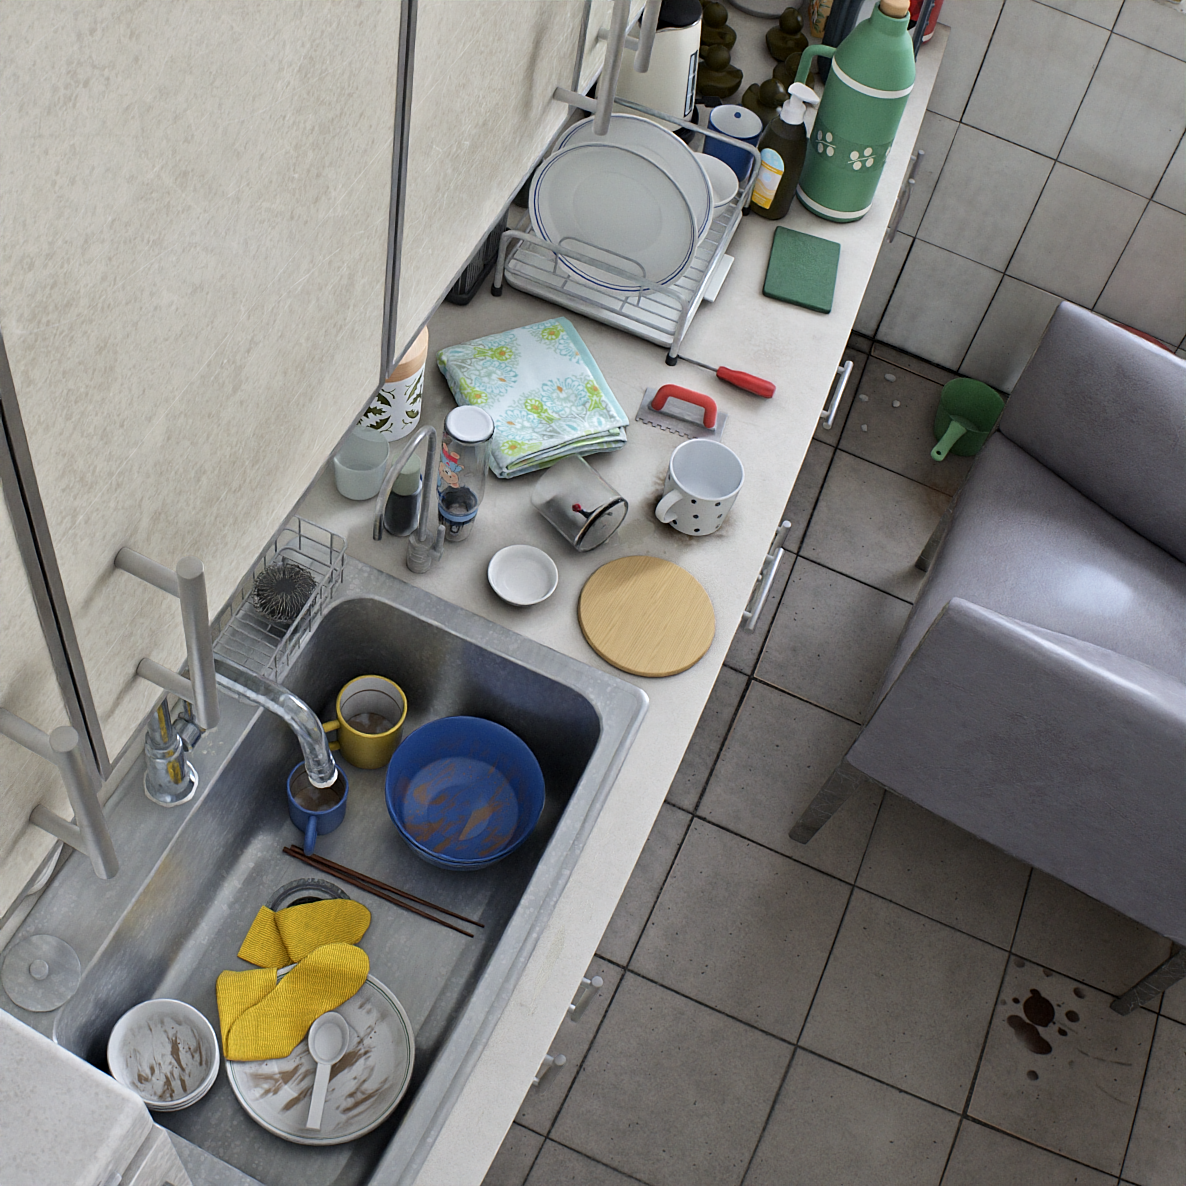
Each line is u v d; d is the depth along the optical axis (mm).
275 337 671
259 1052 1360
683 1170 1816
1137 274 2445
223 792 1419
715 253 1787
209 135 526
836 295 1859
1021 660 1583
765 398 1732
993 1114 1840
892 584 2496
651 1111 1877
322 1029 1385
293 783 1548
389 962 1454
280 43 549
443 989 1432
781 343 1796
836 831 2171
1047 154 2391
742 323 1819
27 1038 740
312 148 622
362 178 694
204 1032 1338
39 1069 729
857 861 2134
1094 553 1935
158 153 495
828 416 1854
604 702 1445
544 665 1475
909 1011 1961
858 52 1768
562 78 986
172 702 1444
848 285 1872
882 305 2840
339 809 1513
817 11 2249
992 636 1594
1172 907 1672
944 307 2755
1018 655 1582
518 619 1516
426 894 1507
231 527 717
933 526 2585
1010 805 1755
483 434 1434
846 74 1790
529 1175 1818
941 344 2823
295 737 1584
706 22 2198
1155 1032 1904
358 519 1603
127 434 563
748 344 1794
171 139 500
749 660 2392
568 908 1297
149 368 558
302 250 659
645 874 2130
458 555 1571
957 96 2418
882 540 2563
